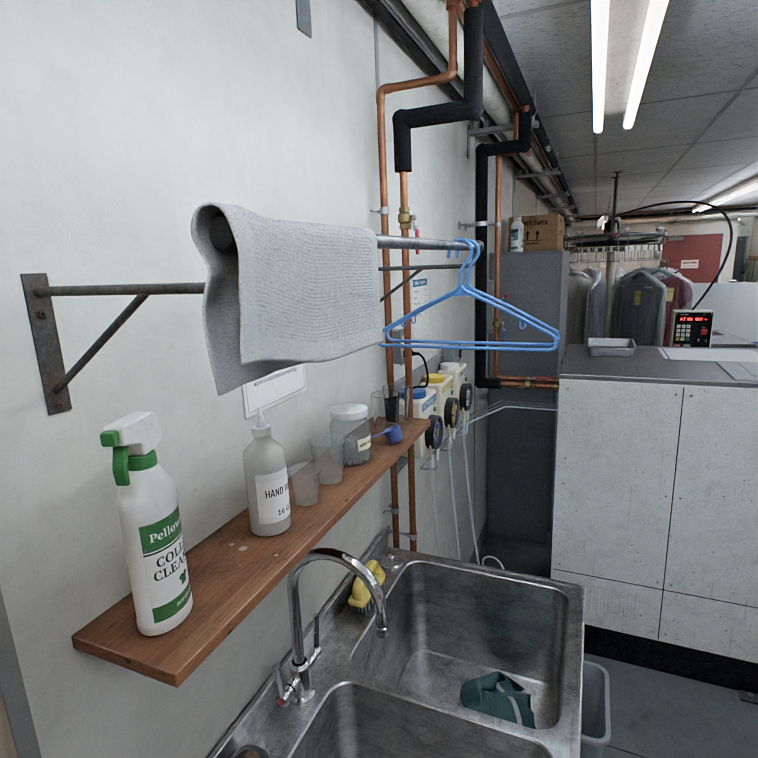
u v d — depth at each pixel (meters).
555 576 2.229
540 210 5.305
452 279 2.161
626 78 1.250
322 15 1.068
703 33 1.647
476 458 2.850
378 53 1.332
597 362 2.207
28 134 0.534
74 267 0.589
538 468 3.029
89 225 0.603
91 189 0.603
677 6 1.460
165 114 0.699
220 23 0.789
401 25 1.477
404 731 1.031
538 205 5.103
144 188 0.673
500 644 1.428
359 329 0.589
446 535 2.303
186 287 0.459
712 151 3.643
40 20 0.539
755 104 2.489
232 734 0.886
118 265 0.643
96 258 0.614
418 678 1.430
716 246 8.557
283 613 1.051
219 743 0.869
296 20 0.980
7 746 0.547
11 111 0.517
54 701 0.594
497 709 1.223
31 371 0.550
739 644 1.990
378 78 1.341
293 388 1.034
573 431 2.055
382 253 1.380
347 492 0.960
